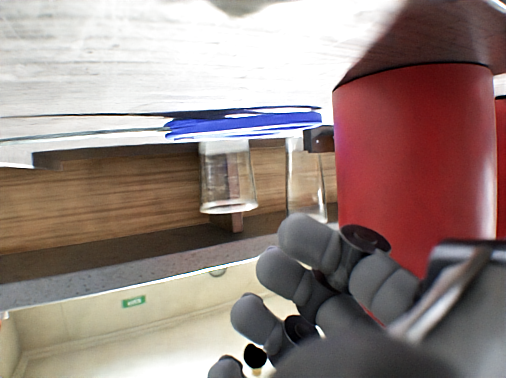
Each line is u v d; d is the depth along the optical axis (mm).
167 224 574
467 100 109
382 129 122
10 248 462
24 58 73
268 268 94
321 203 727
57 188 490
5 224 458
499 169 192
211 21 68
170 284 3891
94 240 520
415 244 120
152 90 123
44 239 485
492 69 119
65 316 3368
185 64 96
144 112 167
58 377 2855
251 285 4402
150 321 3807
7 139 136
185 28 70
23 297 327
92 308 3497
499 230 196
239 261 445
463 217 114
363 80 125
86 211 512
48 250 472
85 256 421
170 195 572
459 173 112
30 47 67
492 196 119
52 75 90
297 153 689
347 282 77
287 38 82
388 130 120
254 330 94
